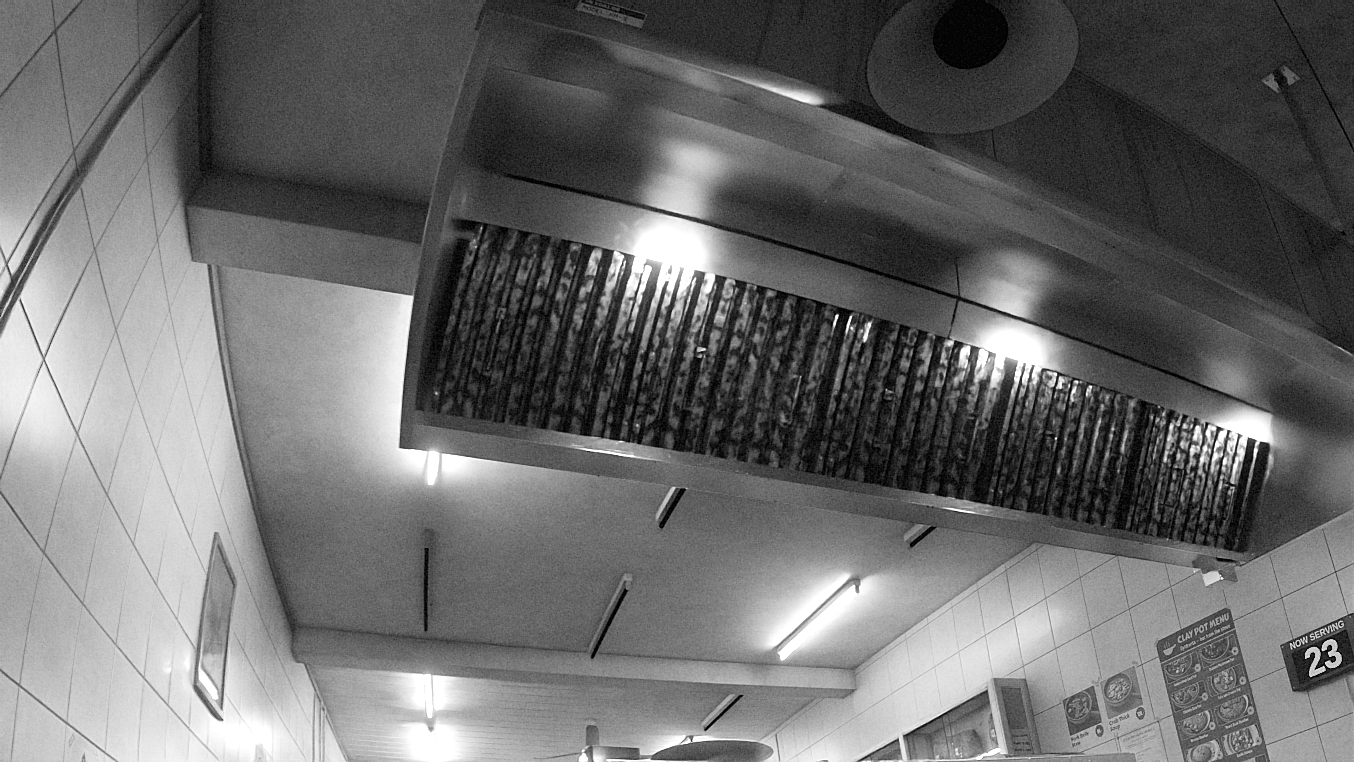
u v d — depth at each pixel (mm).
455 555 3148
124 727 721
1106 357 1991
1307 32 2271
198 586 1286
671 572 4238
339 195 1200
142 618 850
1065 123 1172
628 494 3410
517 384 998
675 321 1212
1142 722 4729
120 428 637
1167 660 4653
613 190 1042
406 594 3201
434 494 2669
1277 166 2856
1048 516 1957
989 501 1835
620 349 1141
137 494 775
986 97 881
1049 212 1043
